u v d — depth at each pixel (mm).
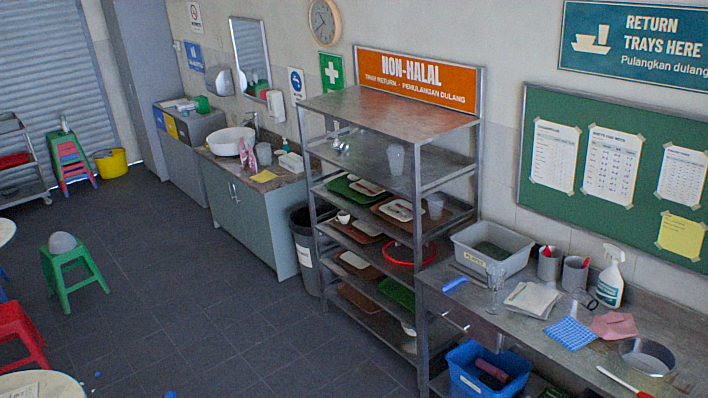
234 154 4284
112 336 3693
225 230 4907
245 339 3561
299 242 3721
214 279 4219
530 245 2466
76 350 3590
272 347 3471
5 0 5283
